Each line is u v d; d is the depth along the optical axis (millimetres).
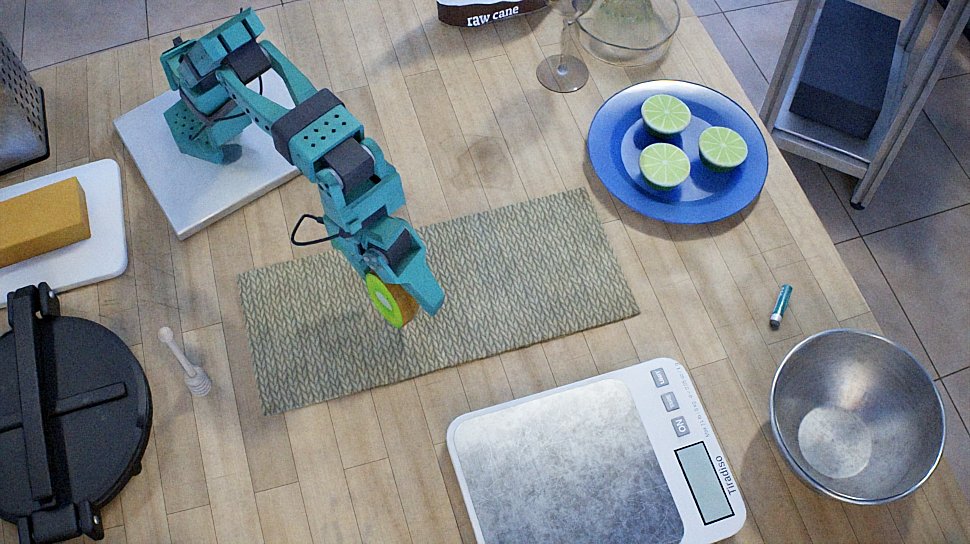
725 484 734
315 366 809
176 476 756
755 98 2204
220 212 890
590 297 849
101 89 995
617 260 870
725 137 915
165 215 889
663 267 871
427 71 1005
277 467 762
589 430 760
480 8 1008
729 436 779
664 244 885
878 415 776
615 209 907
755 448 773
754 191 900
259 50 722
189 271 866
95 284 857
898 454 748
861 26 1998
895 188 2061
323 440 776
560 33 1038
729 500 727
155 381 803
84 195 896
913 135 2150
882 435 768
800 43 1728
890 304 1894
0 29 2356
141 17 2360
